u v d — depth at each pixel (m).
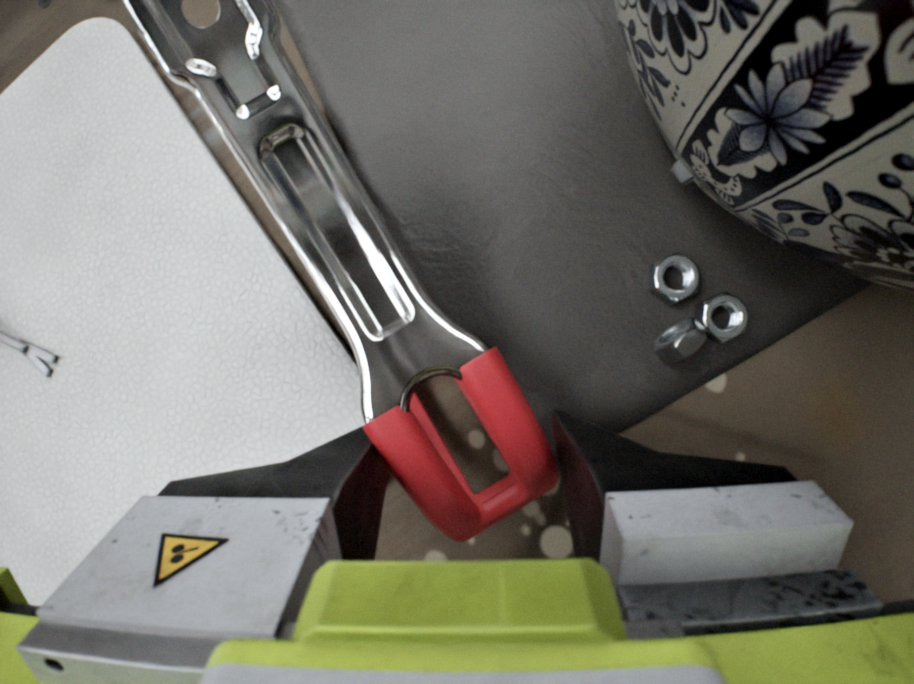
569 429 0.122
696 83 0.088
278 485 0.093
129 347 0.183
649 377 0.168
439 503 0.121
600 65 0.173
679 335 0.152
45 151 0.191
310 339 0.176
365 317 0.121
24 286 0.189
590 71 0.174
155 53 0.098
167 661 0.057
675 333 0.164
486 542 0.173
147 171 0.185
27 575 0.185
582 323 0.171
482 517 0.139
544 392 0.171
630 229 0.170
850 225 0.082
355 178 0.119
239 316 0.179
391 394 0.117
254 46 0.103
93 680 0.058
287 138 0.113
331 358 0.175
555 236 0.173
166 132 0.185
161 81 0.188
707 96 0.087
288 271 0.178
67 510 0.184
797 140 0.074
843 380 0.162
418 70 0.180
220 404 0.179
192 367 0.180
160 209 0.184
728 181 0.105
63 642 0.059
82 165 0.189
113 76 0.189
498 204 0.175
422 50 0.180
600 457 0.100
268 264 0.179
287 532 0.077
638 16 0.096
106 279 0.185
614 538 0.076
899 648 0.058
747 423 0.165
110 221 0.186
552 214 0.173
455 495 0.123
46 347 0.187
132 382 0.183
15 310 0.190
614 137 0.172
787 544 0.070
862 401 0.161
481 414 0.120
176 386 0.181
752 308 0.165
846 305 0.163
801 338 0.164
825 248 0.099
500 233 0.175
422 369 0.117
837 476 0.161
